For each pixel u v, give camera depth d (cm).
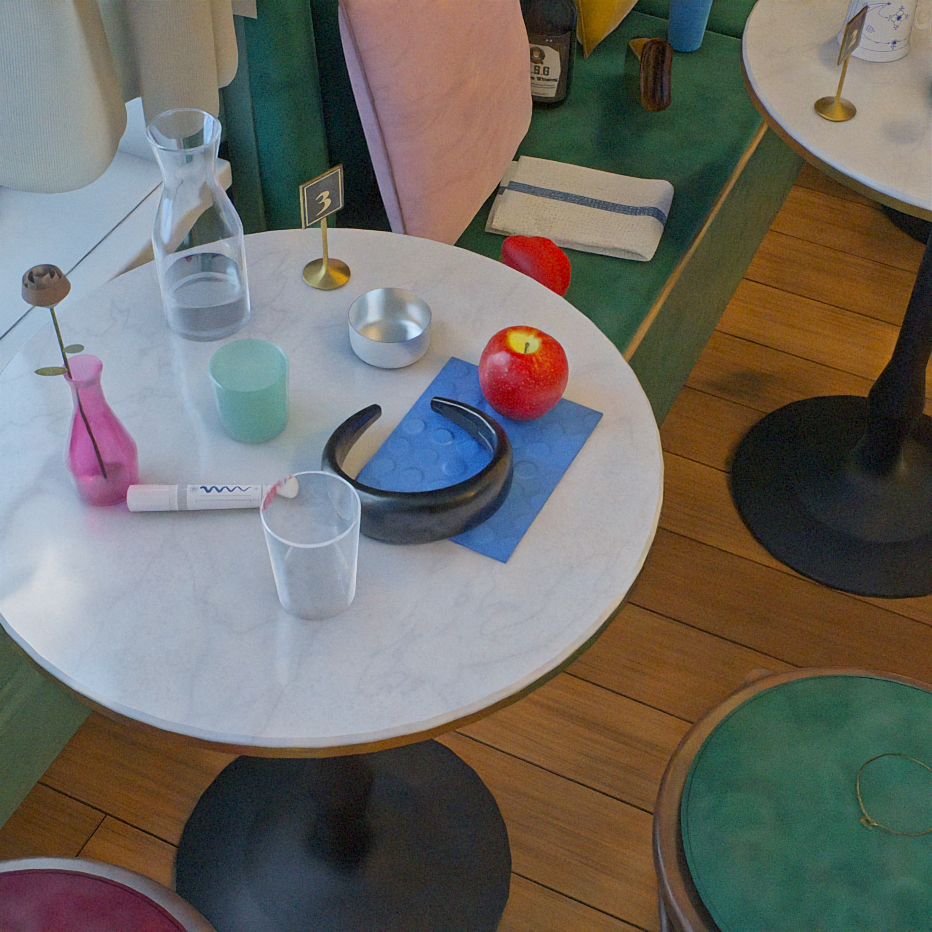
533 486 127.4
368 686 113.7
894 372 208.3
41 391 134.0
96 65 139.9
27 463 128.1
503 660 115.6
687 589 215.2
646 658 206.8
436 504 119.8
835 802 137.6
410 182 178.7
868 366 247.9
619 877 184.5
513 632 117.5
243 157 180.6
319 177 137.1
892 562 216.6
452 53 175.0
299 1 168.5
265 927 175.8
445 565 121.8
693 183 203.7
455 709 112.5
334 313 142.2
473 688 113.8
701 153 208.5
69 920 127.8
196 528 123.7
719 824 135.9
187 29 141.0
